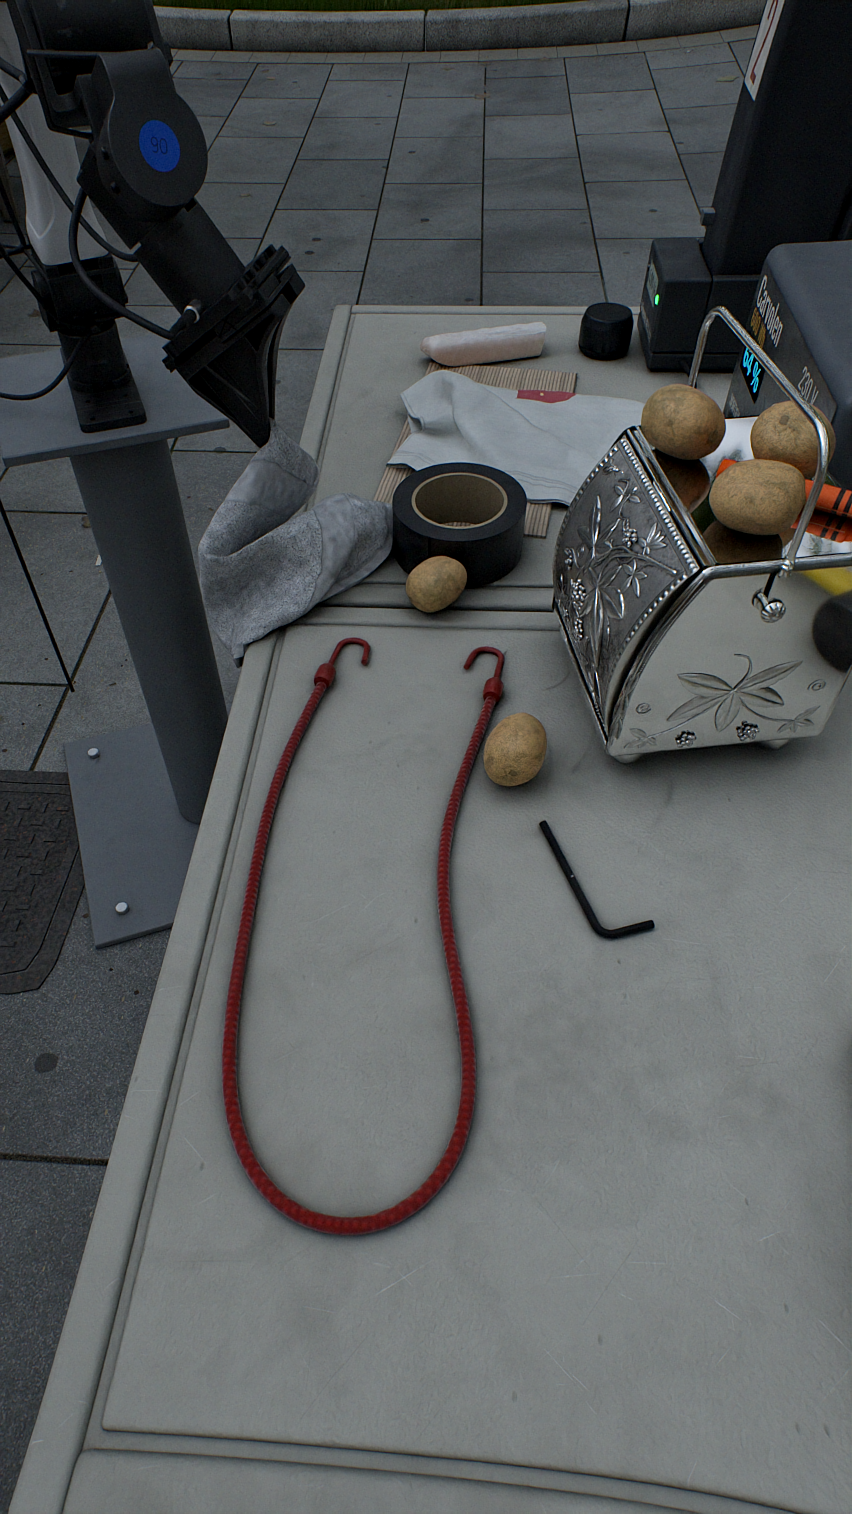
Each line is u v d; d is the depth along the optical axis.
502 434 0.899
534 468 0.867
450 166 3.840
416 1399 0.401
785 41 0.833
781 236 0.931
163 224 0.613
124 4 0.572
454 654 0.725
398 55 4.984
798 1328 0.416
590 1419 0.395
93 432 0.968
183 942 0.555
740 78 4.422
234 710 0.689
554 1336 0.415
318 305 2.961
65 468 2.334
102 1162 1.193
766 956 0.540
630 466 0.592
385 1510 0.378
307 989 0.532
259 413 0.716
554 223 3.388
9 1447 1.002
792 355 0.690
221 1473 0.387
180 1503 0.382
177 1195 0.459
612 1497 0.383
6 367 1.072
